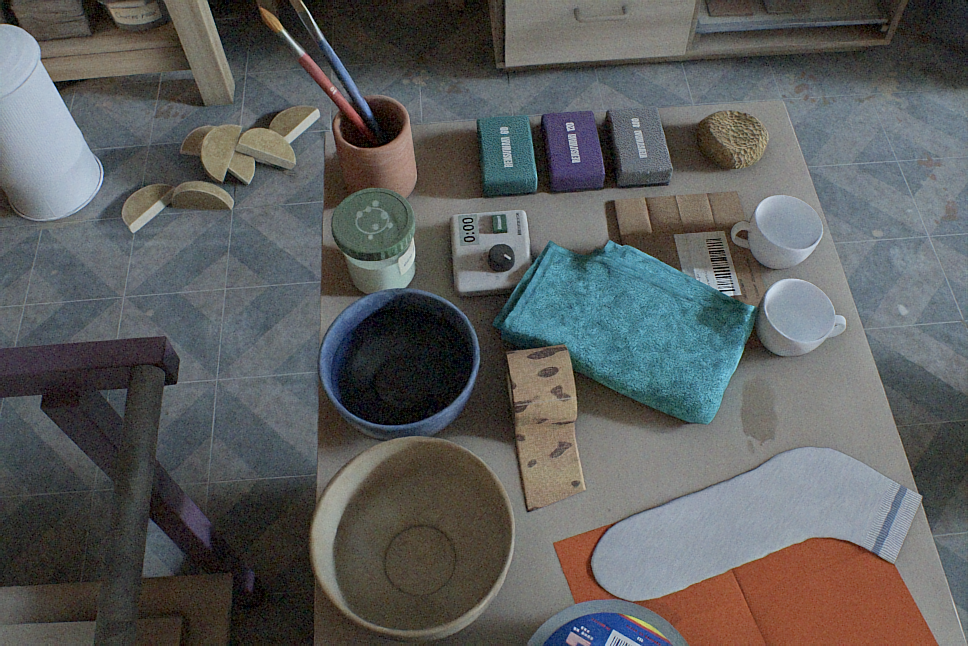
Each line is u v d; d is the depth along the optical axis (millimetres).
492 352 813
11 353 856
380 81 2212
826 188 2004
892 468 745
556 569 708
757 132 909
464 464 690
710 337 778
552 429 761
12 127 1776
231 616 1369
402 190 894
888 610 683
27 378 853
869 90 2163
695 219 882
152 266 1932
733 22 2112
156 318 1862
